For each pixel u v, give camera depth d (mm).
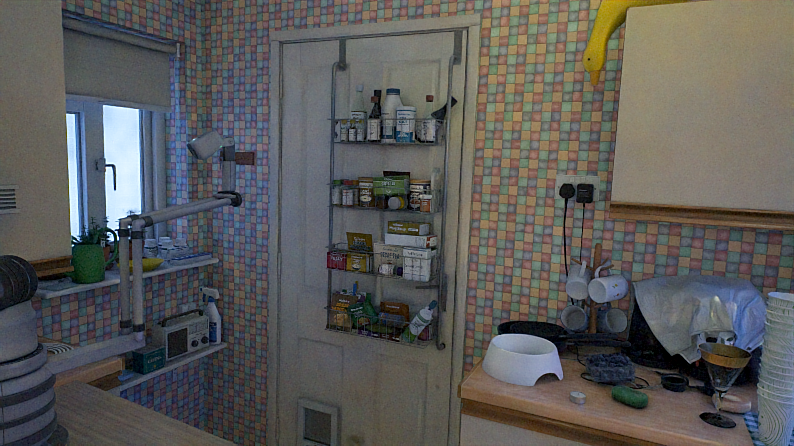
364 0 2124
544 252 1912
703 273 1707
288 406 2475
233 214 2511
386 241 2047
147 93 2339
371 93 2149
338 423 2364
